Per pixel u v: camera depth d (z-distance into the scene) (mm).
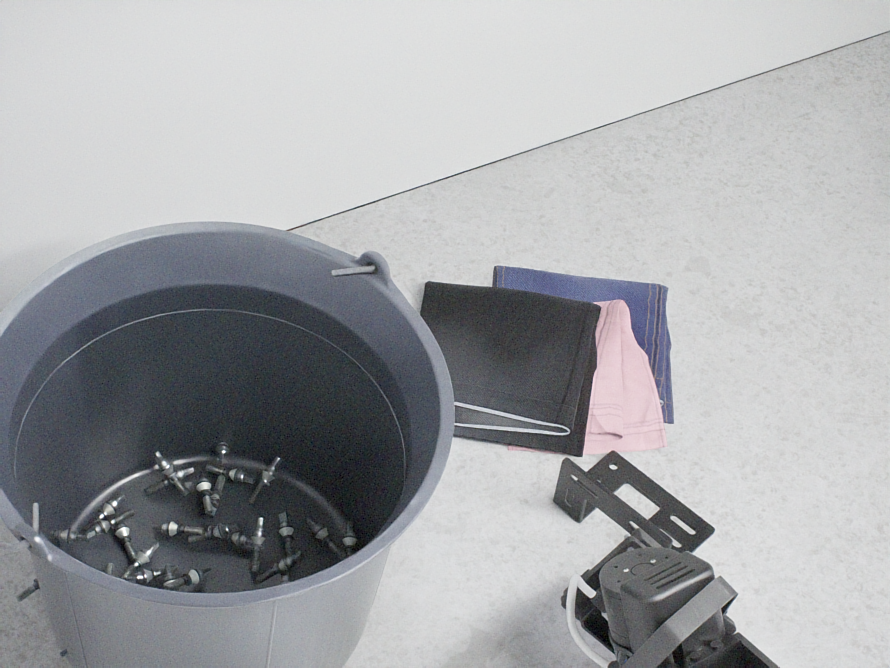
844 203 1893
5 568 1584
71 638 1483
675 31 1874
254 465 1656
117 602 1376
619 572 1403
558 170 1887
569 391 1697
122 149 1642
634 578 1377
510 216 1848
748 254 1845
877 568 1653
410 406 1467
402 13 1682
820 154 1928
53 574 1413
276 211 1789
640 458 1699
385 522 1539
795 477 1701
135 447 1624
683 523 1663
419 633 1581
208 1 1569
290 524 1611
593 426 1701
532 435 1690
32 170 1611
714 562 1643
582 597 1495
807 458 1713
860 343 1793
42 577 1452
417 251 1813
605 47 1842
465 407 1698
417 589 1605
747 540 1659
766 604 1624
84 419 1561
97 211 1681
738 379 1758
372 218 1832
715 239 1852
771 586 1634
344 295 1505
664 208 1870
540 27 1779
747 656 1382
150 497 1631
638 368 1734
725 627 1509
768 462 1707
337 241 1812
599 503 1616
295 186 1777
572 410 1690
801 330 1796
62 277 1471
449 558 1624
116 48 1559
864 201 1896
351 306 1505
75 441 1565
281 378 1585
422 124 1798
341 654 1524
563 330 1730
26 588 1575
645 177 1891
